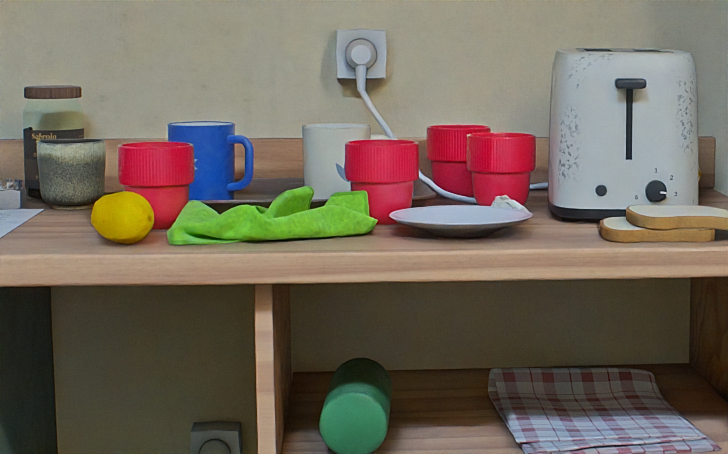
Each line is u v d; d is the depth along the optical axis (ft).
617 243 5.265
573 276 5.149
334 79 6.694
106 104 6.551
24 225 5.525
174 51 6.573
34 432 6.175
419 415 6.086
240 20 6.603
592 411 6.081
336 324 6.812
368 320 6.833
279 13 6.626
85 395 6.670
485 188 6.006
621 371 6.437
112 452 6.715
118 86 6.551
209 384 6.752
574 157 5.742
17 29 6.457
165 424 6.740
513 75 6.816
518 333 6.946
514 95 6.826
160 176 5.380
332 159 5.990
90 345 6.650
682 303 7.052
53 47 6.489
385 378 5.914
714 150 6.945
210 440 6.633
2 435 5.593
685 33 6.917
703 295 6.776
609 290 6.991
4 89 6.475
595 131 5.719
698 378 6.769
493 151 5.957
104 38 6.520
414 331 6.871
